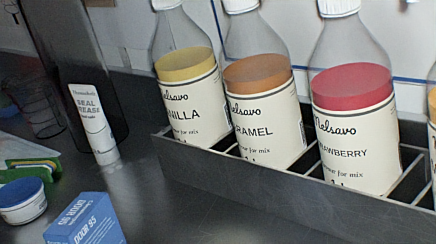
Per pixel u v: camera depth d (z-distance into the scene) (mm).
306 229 679
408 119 652
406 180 615
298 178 650
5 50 1347
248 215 730
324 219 654
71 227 581
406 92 660
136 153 952
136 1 921
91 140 923
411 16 596
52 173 960
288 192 675
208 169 770
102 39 1049
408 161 658
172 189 827
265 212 727
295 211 684
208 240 704
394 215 576
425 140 648
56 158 944
